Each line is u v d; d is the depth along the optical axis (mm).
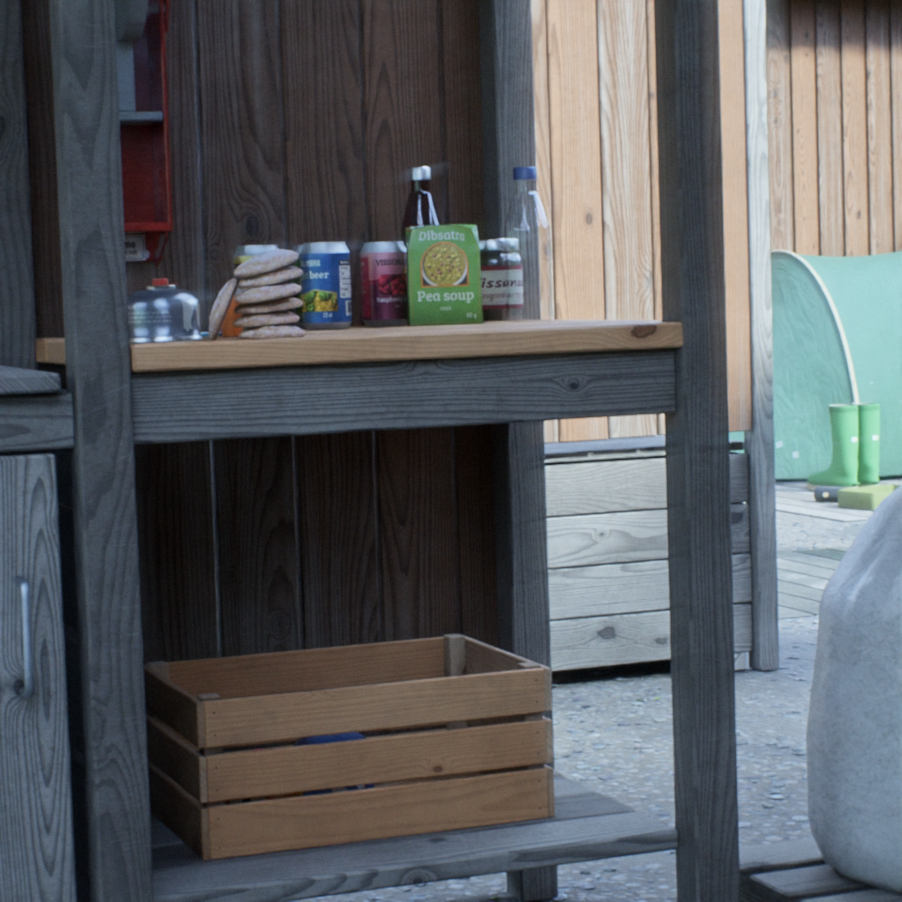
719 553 2691
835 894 2855
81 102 2387
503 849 2674
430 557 3234
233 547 3128
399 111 3178
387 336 2528
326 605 3181
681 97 2638
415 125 3187
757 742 4329
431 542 3233
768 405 5055
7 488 2398
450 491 3239
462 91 3210
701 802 2702
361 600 3200
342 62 3144
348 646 3035
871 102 11351
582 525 4941
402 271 3015
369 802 2736
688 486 2672
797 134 11211
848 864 2845
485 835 2745
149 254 3052
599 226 4893
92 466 2414
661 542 5013
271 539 3147
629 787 3981
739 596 5091
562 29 4835
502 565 3245
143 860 2460
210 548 3116
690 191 2649
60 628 2427
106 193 2403
